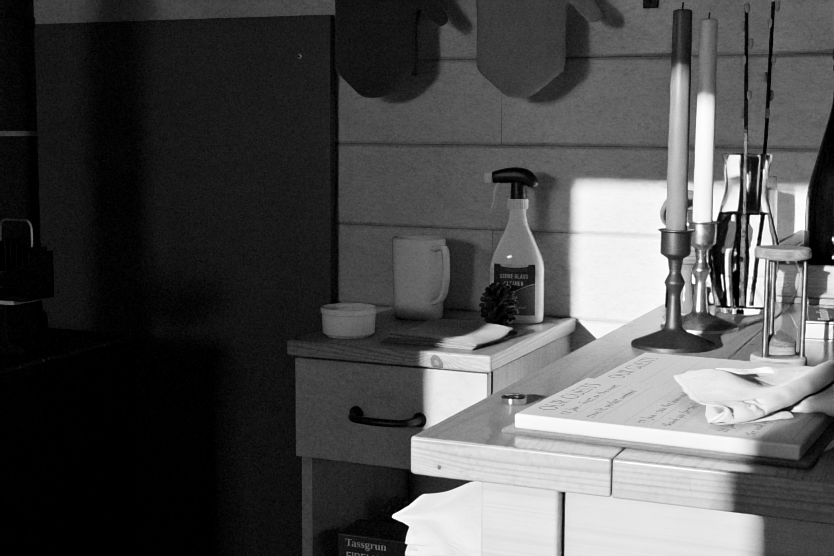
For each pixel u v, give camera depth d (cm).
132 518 219.0
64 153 250.6
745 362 119.7
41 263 199.1
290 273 233.4
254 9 233.8
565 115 212.7
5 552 190.7
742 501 85.7
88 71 246.3
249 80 232.5
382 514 213.7
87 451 207.0
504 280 207.8
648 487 88.2
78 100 247.9
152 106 241.4
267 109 231.6
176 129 239.8
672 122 130.9
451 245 223.3
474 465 93.2
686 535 92.8
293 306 233.8
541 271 207.7
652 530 93.8
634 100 207.8
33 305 202.9
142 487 251.7
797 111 198.0
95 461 209.0
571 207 214.0
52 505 199.9
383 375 187.4
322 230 229.8
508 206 208.0
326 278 230.5
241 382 240.0
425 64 221.7
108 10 246.4
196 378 243.9
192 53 236.6
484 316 203.7
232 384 240.9
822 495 83.5
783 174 199.8
